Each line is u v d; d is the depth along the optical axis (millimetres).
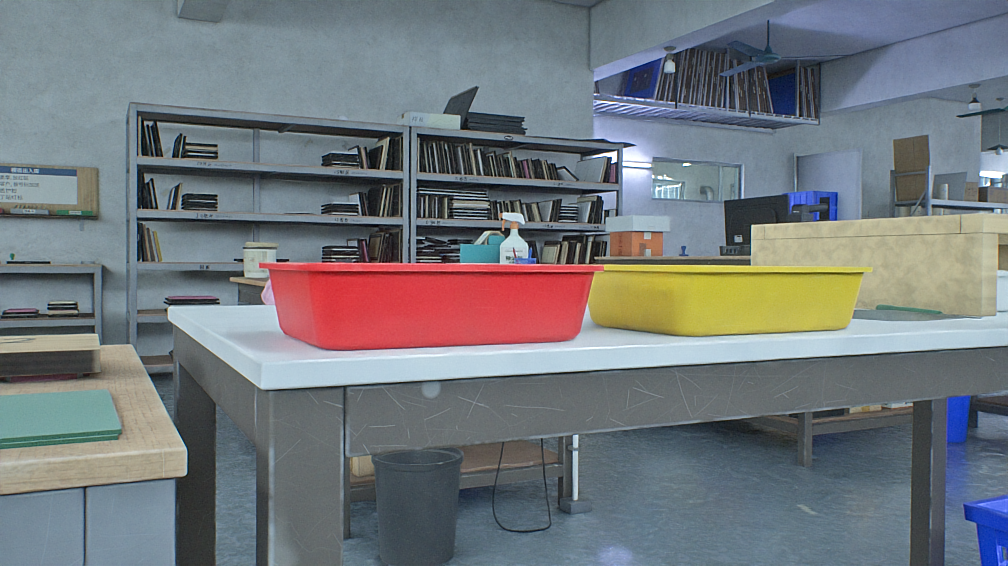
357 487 2519
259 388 453
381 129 5876
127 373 667
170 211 5273
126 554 400
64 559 388
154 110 5218
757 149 10086
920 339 642
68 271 5287
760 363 577
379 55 6685
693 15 6260
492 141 6649
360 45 6614
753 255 1136
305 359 433
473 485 2675
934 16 7740
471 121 6255
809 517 2742
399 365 454
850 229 991
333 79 6524
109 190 5838
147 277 5959
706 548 2436
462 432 477
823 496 2992
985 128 12713
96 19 5777
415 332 487
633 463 3465
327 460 443
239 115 5446
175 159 5279
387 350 480
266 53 6292
